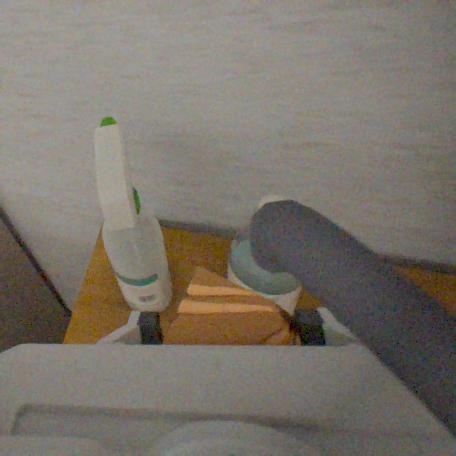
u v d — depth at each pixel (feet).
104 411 0.425
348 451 0.333
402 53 0.911
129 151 1.505
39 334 2.735
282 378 0.420
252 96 1.136
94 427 0.408
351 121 1.086
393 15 0.860
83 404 0.434
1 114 1.610
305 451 0.299
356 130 1.101
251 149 1.286
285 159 1.268
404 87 0.967
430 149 1.067
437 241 1.305
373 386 0.388
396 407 0.360
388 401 0.368
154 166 1.520
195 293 0.656
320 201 1.354
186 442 0.316
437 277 1.305
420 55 0.901
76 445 0.335
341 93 1.035
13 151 1.784
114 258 1.190
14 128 1.651
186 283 1.492
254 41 1.012
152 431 0.390
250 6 0.950
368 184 1.228
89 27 1.153
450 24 0.836
